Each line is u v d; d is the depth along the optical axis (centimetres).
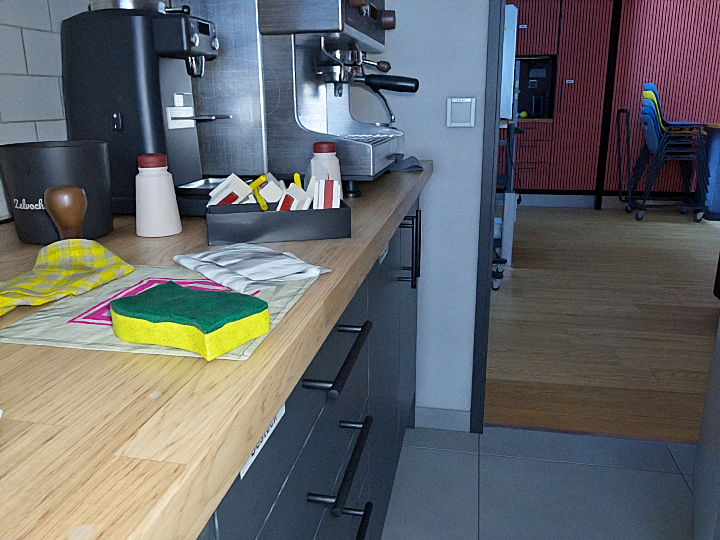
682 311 307.1
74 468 29.1
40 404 35.4
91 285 55.8
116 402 35.6
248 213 74.1
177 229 80.9
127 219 91.7
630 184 529.4
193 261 62.2
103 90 88.7
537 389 226.4
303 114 129.2
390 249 123.2
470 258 182.4
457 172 176.1
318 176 82.5
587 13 542.9
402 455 185.3
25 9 95.9
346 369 64.3
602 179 579.8
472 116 170.1
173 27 86.3
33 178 72.3
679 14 528.4
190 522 29.0
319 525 72.4
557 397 220.1
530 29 556.2
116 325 44.4
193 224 87.4
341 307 60.8
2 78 92.0
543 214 569.4
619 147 557.5
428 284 187.4
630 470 176.2
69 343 44.2
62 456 30.1
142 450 30.6
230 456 33.7
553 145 580.3
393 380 137.9
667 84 546.1
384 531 152.5
